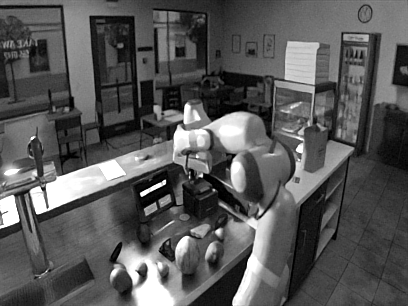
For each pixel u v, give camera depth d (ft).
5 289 2.963
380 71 14.856
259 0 21.162
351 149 7.569
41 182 2.775
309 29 18.195
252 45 22.735
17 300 2.740
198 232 4.114
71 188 3.834
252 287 2.288
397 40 13.718
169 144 5.597
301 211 5.503
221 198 5.089
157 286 3.221
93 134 17.965
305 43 6.856
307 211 5.769
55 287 2.972
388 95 14.734
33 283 3.050
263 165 2.139
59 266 3.413
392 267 7.358
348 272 7.363
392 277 7.008
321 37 17.588
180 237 4.114
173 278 3.351
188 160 3.879
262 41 21.809
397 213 9.949
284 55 20.372
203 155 3.783
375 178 12.900
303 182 5.724
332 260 7.872
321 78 7.128
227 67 25.748
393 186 12.051
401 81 13.939
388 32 14.028
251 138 2.342
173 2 20.490
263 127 2.406
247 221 4.487
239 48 24.010
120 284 2.986
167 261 3.631
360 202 10.865
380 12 14.150
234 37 24.228
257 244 2.286
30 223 2.997
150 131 14.741
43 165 3.053
